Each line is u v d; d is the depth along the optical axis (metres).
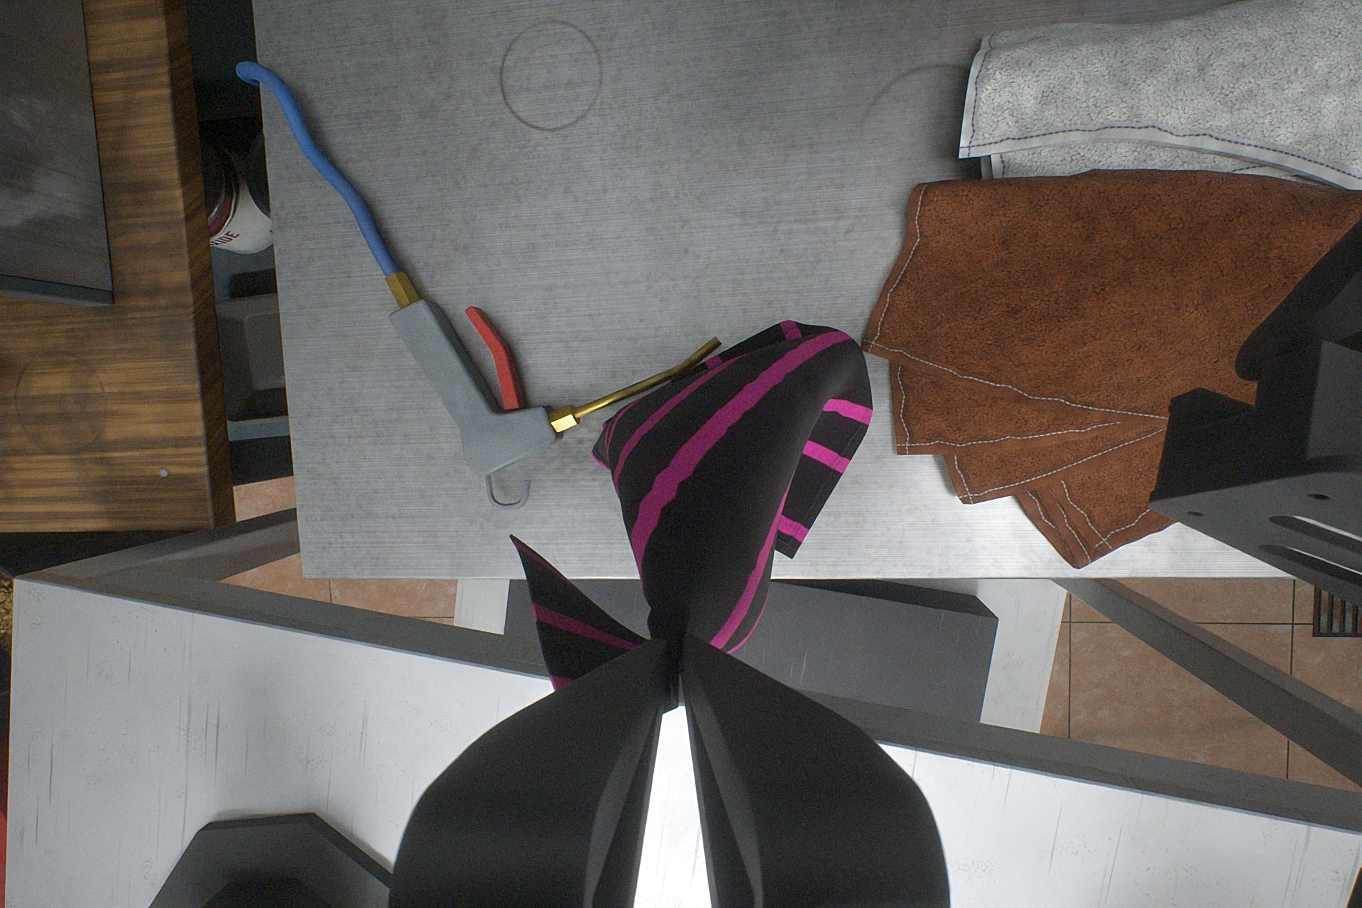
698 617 0.145
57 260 0.448
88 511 0.506
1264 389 0.106
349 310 0.401
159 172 0.474
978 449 0.338
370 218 0.383
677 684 0.124
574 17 0.369
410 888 0.059
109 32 0.470
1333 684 1.143
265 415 1.111
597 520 0.392
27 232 0.430
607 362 0.383
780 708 0.089
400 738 0.407
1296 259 0.251
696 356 0.363
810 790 0.066
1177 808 0.351
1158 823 0.353
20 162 0.427
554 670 0.144
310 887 0.414
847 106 0.354
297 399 0.410
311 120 0.393
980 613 0.904
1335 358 0.098
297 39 0.390
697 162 0.367
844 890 0.060
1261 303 0.264
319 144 0.394
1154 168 0.283
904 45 0.348
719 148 0.365
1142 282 0.274
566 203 0.378
